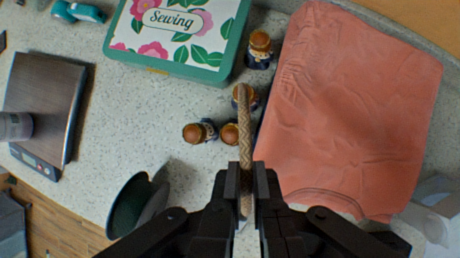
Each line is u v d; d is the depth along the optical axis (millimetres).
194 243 59
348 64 294
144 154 401
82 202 411
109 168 405
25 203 1400
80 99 393
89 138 406
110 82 402
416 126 265
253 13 387
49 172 386
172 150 398
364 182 304
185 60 309
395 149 287
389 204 284
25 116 353
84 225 1368
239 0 304
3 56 419
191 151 397
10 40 417
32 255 1415
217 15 306
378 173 297
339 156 306
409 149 272
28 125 355
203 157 396
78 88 370
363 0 279
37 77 370
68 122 367
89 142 406
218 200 86
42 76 369
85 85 405
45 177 415
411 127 270
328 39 266
